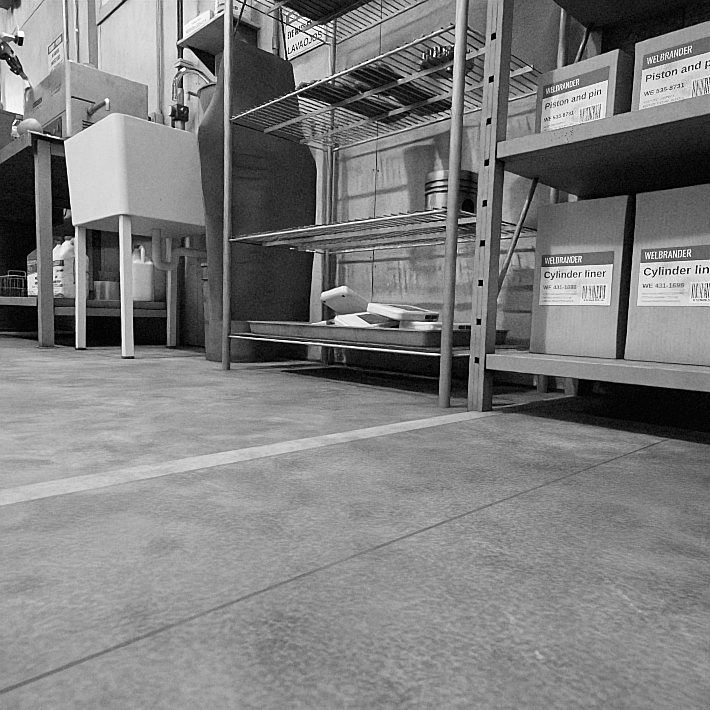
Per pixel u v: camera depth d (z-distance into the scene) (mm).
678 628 356
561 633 345
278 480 637
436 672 303
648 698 290
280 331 1648
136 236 3327
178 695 280
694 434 982
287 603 369
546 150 1019
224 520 511
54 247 2971
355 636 334
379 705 277
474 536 492
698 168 1116
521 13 1526
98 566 415
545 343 1159
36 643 320
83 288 2432
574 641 337
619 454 815
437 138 1738
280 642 326
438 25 1722
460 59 1129
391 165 1877
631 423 1069
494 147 1079
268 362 2121
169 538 468
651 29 1300
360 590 389
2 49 2767
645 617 368
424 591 391
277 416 1027
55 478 627
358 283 2009
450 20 1690
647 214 1018
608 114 1033
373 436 882
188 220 2218
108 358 2087
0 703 273
